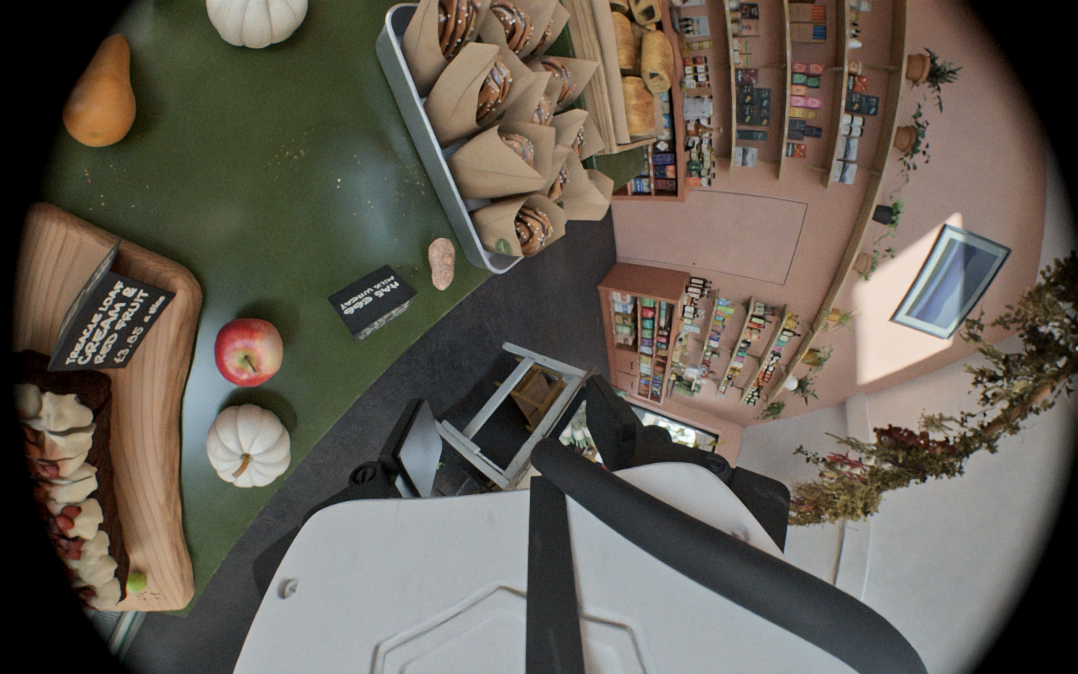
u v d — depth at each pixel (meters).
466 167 0.297
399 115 0.254
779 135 1.238
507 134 0.266
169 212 0.085
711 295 2.668
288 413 0.240
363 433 1.126
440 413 1.545
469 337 1.601
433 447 0.104
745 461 3.236
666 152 1.667
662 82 0.311
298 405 0.252
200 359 0.142
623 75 0.353
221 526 0.148
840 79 0.629
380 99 0.224
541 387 1.989
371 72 0.196
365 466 0.068
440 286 0.379
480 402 1.830
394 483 0.068
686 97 1.311
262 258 0.185
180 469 0.114
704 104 1.175
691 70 1.136
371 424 1.159
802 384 2.358
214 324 0.152
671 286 2.553
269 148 0.150
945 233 0.626
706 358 3.104
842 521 1.369
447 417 1.601
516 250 0.363
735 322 2.679
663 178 1.711
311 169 0.198
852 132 0.783
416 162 0.303
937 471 0.392
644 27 0.271
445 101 0.224
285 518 0.767
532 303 2.032
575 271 2.430
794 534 1.769
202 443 0.142
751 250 2.039
